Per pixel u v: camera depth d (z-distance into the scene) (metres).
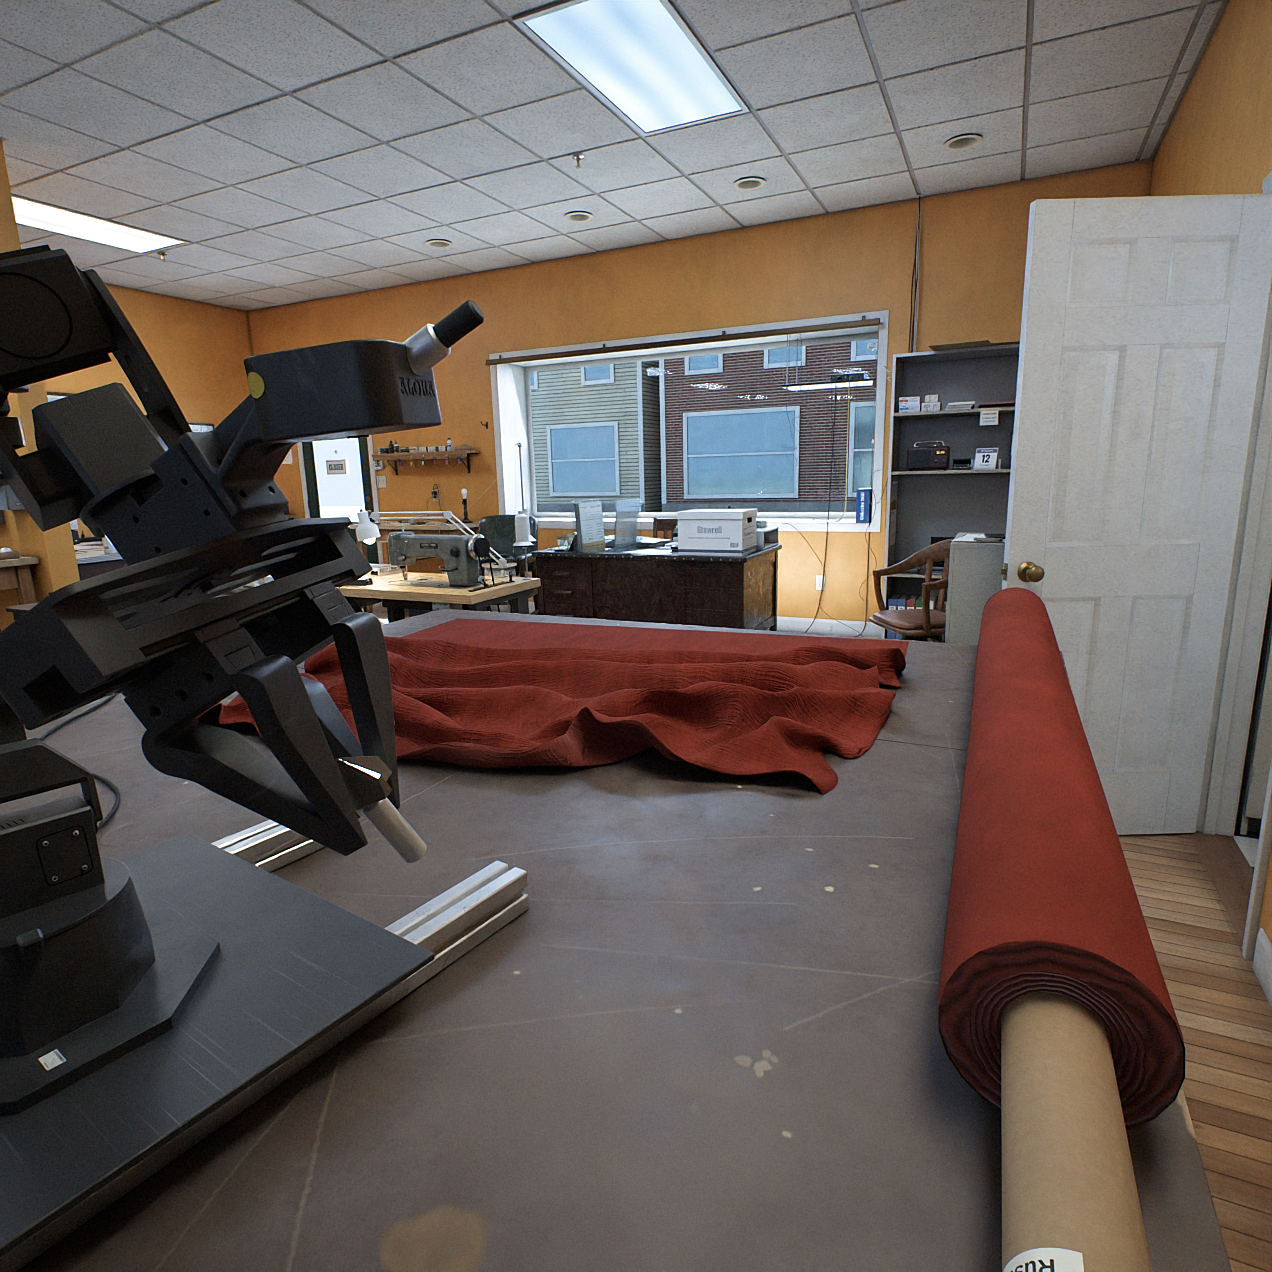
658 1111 0.490
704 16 2.959
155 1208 0.434
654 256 5.892
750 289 5.627
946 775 1.006
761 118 3.850
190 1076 0.468
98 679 0.201
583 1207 0.428
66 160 4.111
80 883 0.529
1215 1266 0.388
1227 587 2.426
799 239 5.412
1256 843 2.539
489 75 3.353
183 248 5.709
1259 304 2.251
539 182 4.600
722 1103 0.495
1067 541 2.401
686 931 0.681
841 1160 0.452
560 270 6.257
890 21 3.024
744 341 5.989
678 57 3.251
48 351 0.254
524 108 3.664
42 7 2.795
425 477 7.284
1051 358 2.279
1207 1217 0.413
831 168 4.504
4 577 4.075
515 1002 0.595
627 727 1.056
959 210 4.955
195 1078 0.466
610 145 4.109
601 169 4.426
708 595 4.670
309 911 0.644
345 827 0.270
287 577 0.287
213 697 0.239
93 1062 0.473
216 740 0.258
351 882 0.778
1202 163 3.187
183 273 6.391
